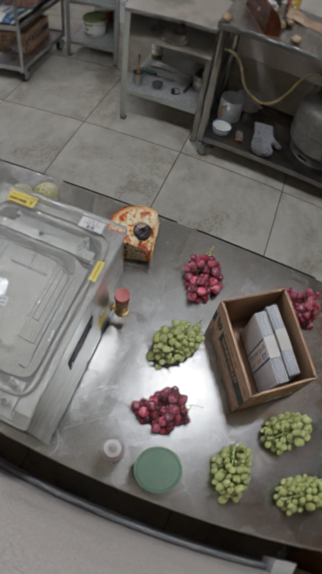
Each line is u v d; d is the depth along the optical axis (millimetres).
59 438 1054
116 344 1196
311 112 2070
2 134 2508
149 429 1089
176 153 2523
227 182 2446
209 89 2087
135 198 2330
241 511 994
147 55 2719
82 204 1416
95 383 1137
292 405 1146
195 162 2500
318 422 1125
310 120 2090
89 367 1157
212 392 1151
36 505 709
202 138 2403
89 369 1154
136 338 1209
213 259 1260
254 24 1731
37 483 1101
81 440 1058
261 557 1498
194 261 1260
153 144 2545
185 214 2305
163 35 1997
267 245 2257
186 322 1245
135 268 1316
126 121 2630
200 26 1872
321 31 1802
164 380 1157
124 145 2521
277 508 1000
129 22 1991
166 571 533
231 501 1006
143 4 1945
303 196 2457
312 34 1766
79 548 467
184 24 1945
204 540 1531
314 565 1286
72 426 1074
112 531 832
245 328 1191
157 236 1379
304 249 2268
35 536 419
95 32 2842
